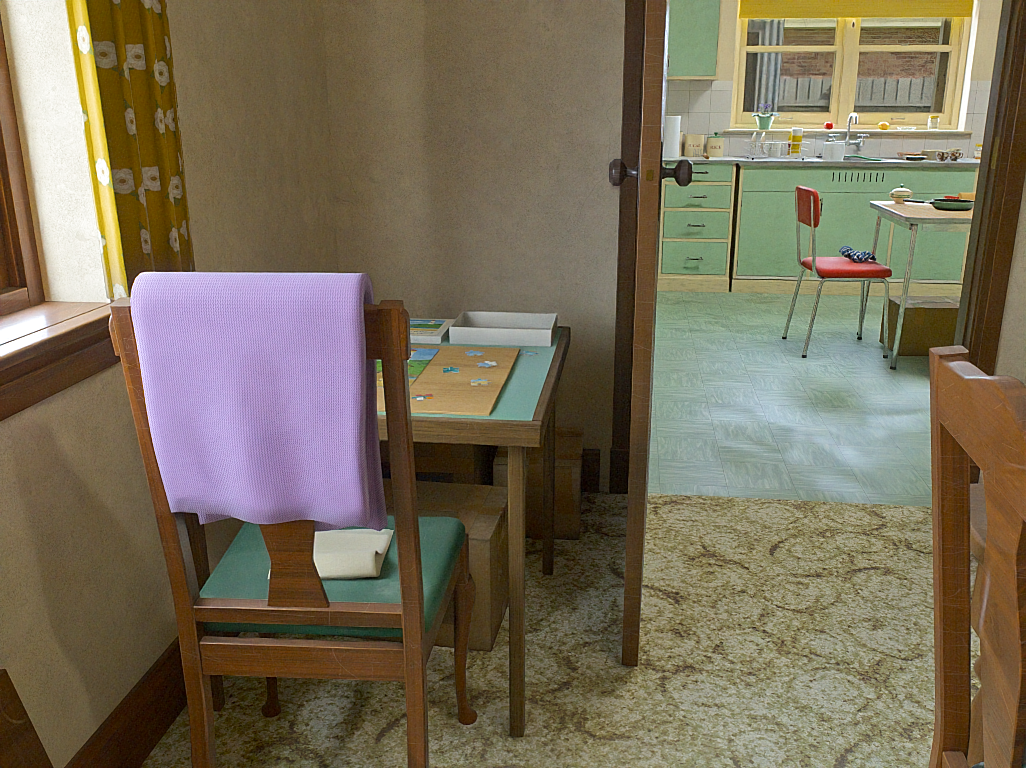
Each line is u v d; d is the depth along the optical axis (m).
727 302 5.949
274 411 1.199
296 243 2.562
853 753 1.806
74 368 1.523
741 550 2.636
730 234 6.149
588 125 2.702
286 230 2.484
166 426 1.216
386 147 2.797
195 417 1.211
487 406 1.698
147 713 1.794
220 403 1.195
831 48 6.332
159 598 1.866
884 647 2.161
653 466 3.252
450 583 1.664
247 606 1.400
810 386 4.172
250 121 2.225
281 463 1.227
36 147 1.582
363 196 2.852
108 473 1.665
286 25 2.428
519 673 1.808
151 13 1.488
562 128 2.714
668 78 6.108
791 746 1.827
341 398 1.186
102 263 1.513
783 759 1.791
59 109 1.557
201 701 1.450
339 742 1.842
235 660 1.431
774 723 1.896
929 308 4.594
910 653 2.137
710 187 6.071
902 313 4.358
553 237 2.815
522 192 2.786
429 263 2.889
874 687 2.012
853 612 2.311
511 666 1.806
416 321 2.313
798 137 5.979
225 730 1.877
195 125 1.947
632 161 2.700
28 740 1.372
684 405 3.911
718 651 2.148
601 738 1.853
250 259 2.256
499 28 2.652
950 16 6.103
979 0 6.005
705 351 4.767
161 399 1.202
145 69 1.514
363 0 2.676
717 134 6.439
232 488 1.239
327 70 2.750
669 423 3.690
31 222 1.619
